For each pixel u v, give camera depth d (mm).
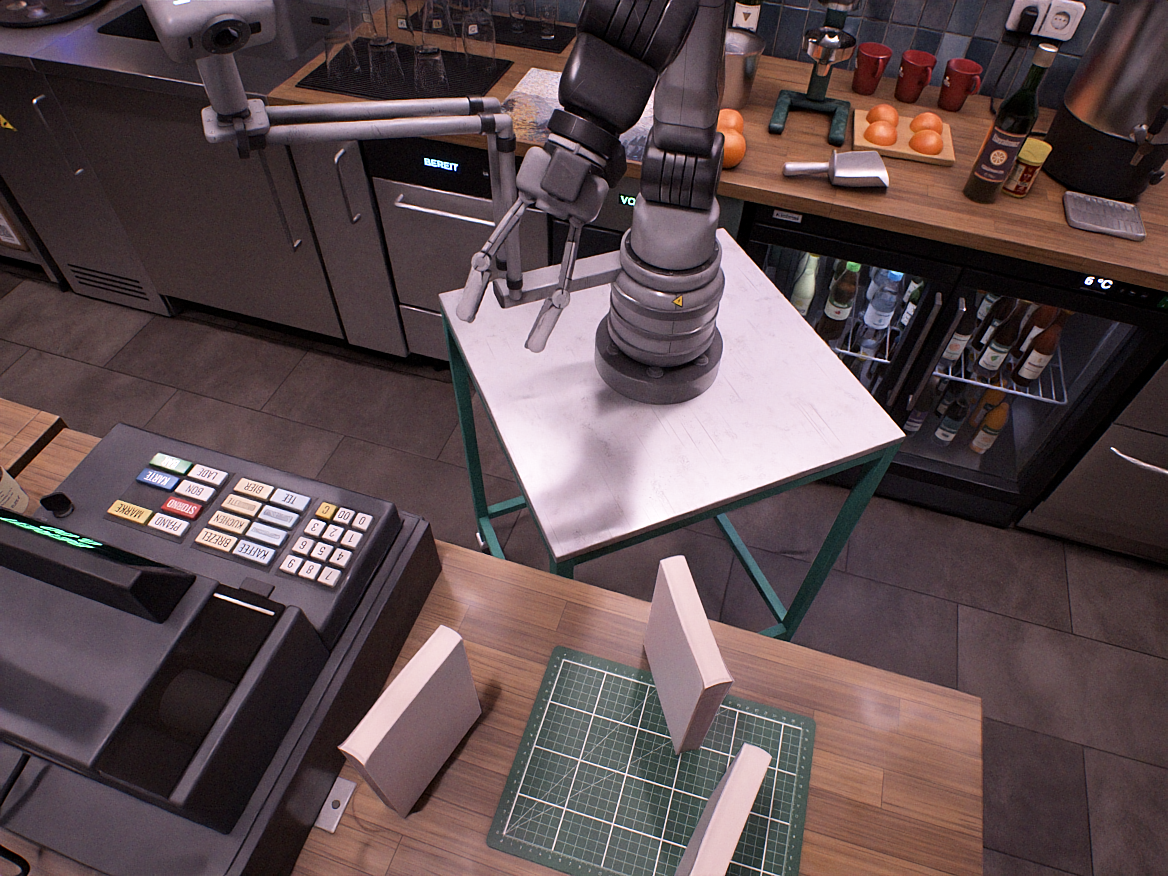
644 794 739
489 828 717
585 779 746
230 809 599
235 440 2180
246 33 583
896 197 1489
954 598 1932
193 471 782
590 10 409
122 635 612
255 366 2374
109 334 2447
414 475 2123
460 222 1827
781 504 2104
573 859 700
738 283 1332
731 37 1671
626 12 407
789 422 1125
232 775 589
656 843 711
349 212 1838
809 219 1533
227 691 607
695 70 758
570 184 427
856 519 1293
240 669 627
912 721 797
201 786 550
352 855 697
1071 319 1875
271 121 730
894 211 1456
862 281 2202
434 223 1854
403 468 2137
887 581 1958
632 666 827
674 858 703
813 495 2128
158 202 2070
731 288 1322
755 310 1287
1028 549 2035
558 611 866
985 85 1787
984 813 1596
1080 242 1418
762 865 701
